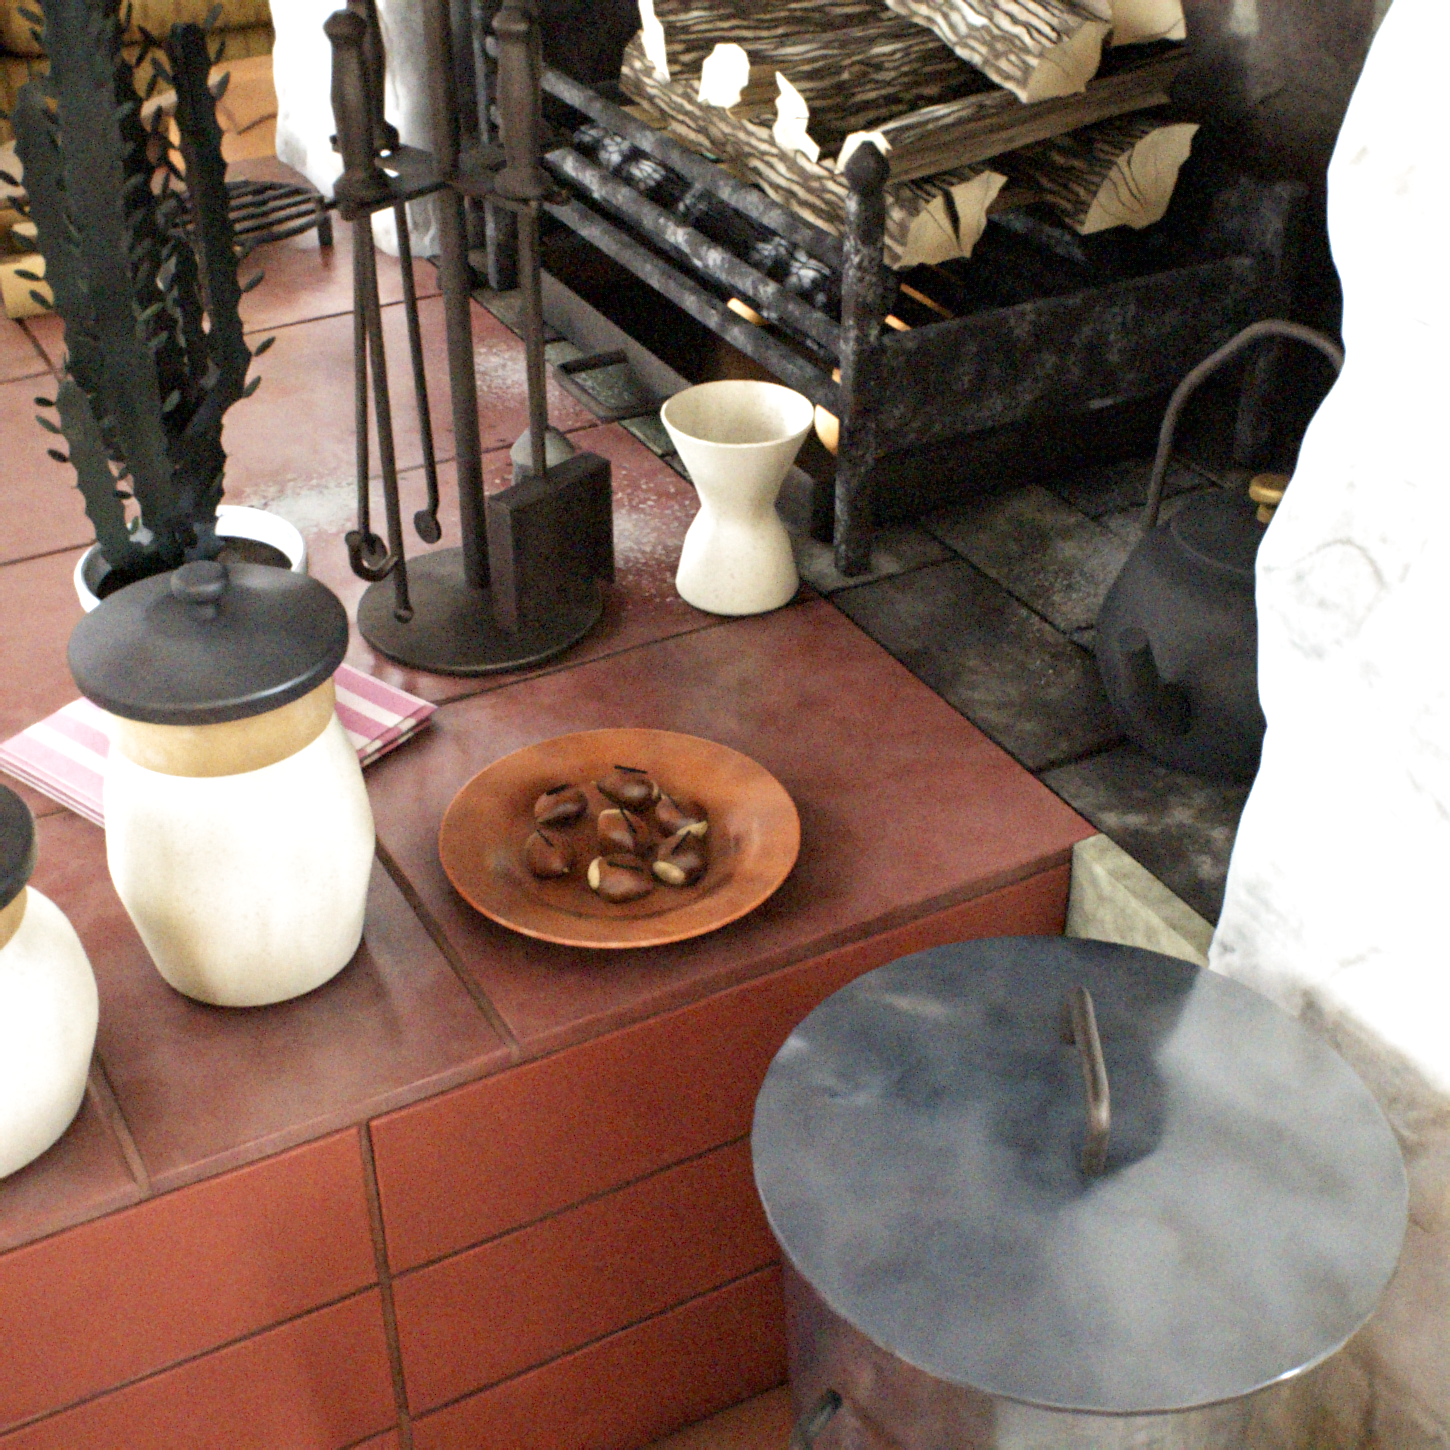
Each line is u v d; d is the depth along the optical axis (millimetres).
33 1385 1014
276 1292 1065
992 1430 842
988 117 1408
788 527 1535
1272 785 1034
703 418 1420
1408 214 840
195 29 1055
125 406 1106
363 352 1348
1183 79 2013
